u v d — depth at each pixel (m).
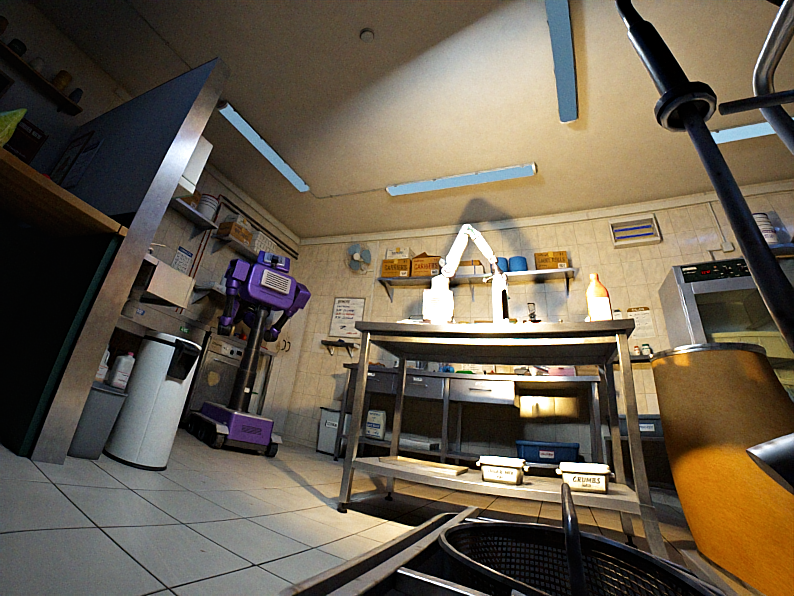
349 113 3.326
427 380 3.067
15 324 1.499
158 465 1.399
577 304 3.301
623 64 2.326
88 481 0.991
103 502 0.871
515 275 3.640
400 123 3.300
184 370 1.622
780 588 1.056
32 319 1.432
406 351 2.217
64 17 2.992
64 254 1.628
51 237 1.970
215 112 3.682
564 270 3.313
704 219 3.007
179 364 1.615
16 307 1.554
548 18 2.163
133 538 0.718
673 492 1.783
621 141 2.893
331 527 1.166
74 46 3.224
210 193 4.404
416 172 3.840
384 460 1.581
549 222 3.904
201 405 2.965
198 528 0.899
